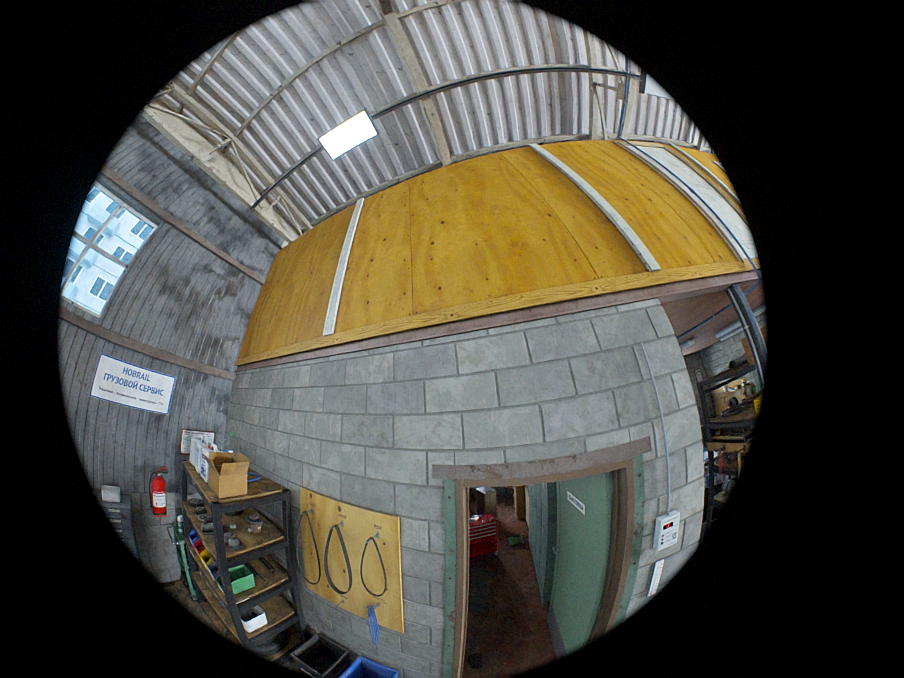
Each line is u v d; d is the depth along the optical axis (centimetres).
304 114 169.4
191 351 161.0
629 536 36.6
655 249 72.3
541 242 109.3
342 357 139.9
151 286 116.8
